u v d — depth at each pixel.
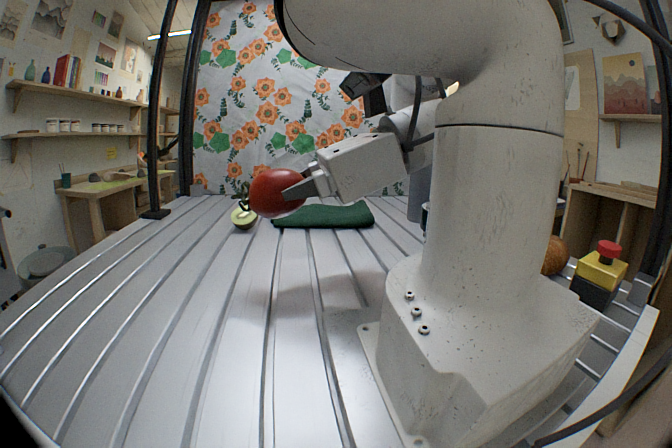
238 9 0.648
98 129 1.136
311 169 0.300
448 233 0.114
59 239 0.746
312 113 0.763
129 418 0.053
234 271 0.295
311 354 0.172
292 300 0.251
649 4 0.095
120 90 1.365
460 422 0.060
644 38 0.432
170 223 0.434
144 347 0.123
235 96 0.696
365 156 0.222
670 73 0.101
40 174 0.601
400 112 0.272
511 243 0.093
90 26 0.825
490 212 0.097
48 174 0.682
